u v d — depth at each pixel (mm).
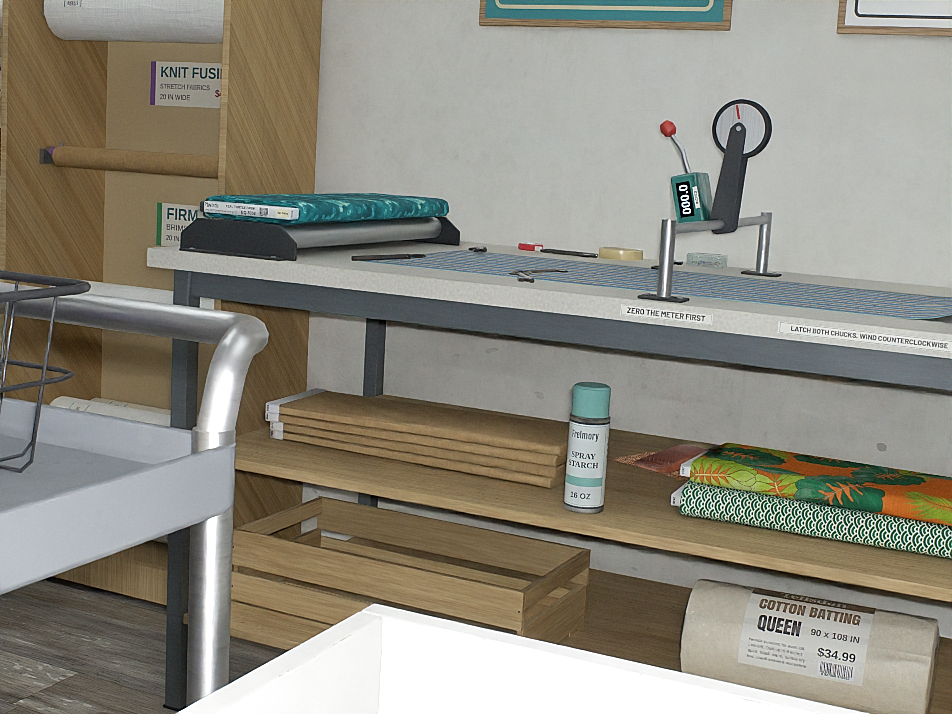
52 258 3204
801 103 2599
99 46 3262
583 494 2137
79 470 784
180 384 2391
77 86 3210
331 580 2402
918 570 1938
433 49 2926
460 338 2977
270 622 2440
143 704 2500
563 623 2416
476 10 2872
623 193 2776
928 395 2557
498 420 2456
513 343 2922
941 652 2482
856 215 2578
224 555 785
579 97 2794
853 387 2617
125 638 2818
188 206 3236
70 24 3006
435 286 2109
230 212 2325
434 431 2359
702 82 2678
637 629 2517
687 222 2062
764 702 732
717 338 1965
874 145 2549
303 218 2302
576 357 2862
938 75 2484
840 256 2600
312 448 2476
